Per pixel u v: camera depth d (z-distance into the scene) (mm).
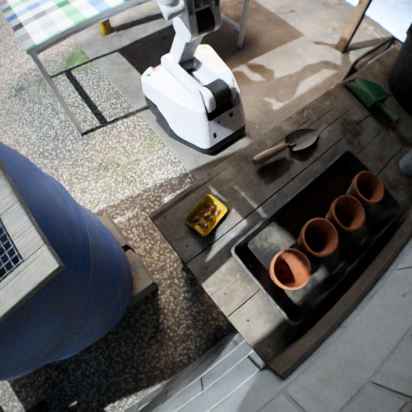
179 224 768
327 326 574
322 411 344
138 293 1145
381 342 388
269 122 1927
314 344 553
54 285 450
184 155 1812
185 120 1587
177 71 1511
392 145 889
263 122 1925
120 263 909
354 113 932
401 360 310
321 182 821
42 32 1137
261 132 1893
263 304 697
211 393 751
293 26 2372
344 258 738
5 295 271
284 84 2069
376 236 711
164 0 898
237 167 835
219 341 1402
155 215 776
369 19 2546
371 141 890
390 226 779
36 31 1142
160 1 908
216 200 777
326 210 789
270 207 792
